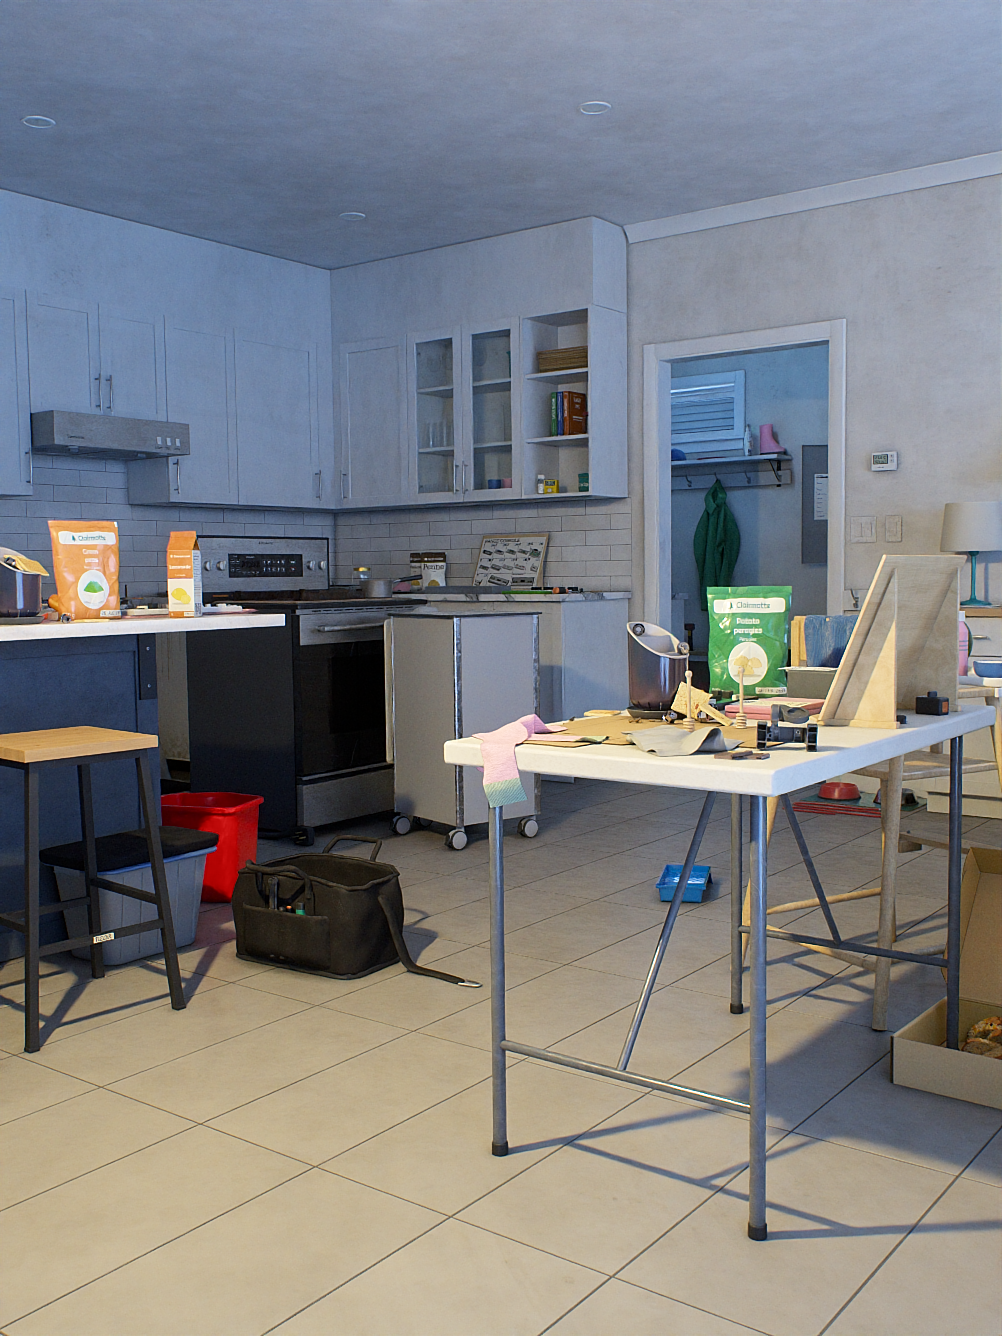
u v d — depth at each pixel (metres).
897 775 2.957
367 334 7.252
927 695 2.564
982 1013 2.806
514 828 5.265
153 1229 2.068
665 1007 3.087
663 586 6.632
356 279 7.273
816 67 4.484
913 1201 2.128
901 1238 2.012
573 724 2.446
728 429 9.455
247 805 4.123
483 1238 2.027
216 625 3.435
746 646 2.904
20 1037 2.940
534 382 6.691
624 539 6.698
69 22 4.045
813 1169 2.246
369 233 6.598
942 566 2.540
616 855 4.741
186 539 3.430
